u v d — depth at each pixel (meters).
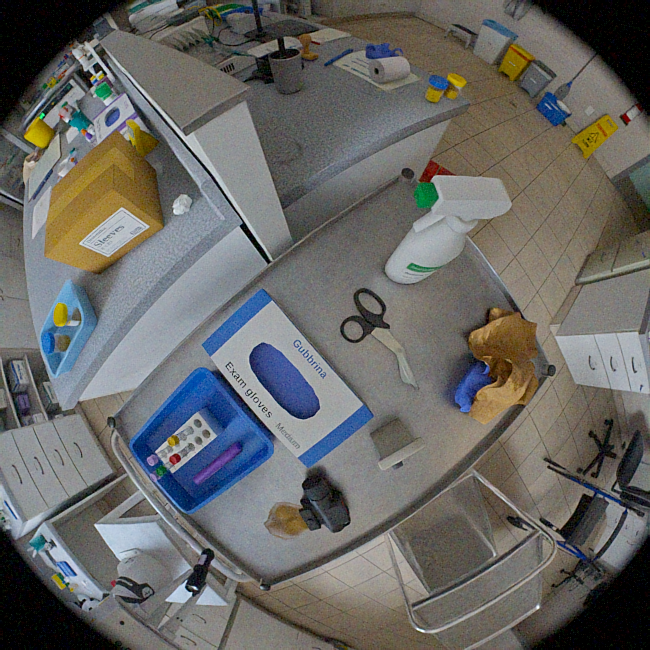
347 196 0.547
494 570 0.436
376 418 0.372
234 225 0.385
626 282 0.736
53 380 0.333
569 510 1.124
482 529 0.921
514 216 1.300
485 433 0.369
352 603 1.093
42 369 1.082
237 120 0.166
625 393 1.048
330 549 0.352
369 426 0.371
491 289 0.387
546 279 1.269
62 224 0.212
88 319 0.314
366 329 0.374
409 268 0.309
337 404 0.307
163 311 0.430
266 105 0.375
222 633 0.629
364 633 1.047
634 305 0.611
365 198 0.382
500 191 0.150
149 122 0.377
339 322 0.383
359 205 0.393
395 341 0.375
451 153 1.332
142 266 0.349
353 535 0.354
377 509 0.359
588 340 0.867
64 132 0.396
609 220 1.327
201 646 0.462
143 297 0.346
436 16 1.395
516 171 1.332
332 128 0.368
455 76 0.323
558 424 1.195
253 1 0.263
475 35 1.277
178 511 0.341
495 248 1.280
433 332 0.382
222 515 0.356
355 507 0.360
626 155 0.962
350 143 0.365
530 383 0.311
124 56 0.155
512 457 1.184
